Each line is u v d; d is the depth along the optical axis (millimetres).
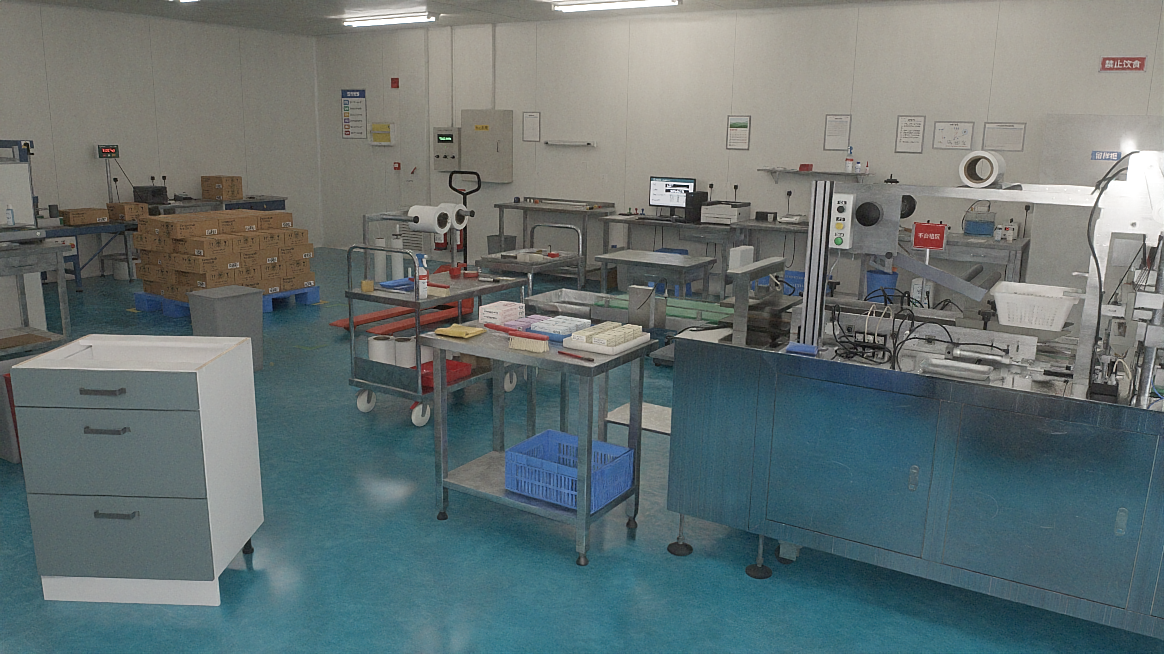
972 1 7065
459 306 5527
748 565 3205
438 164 10259
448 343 3309
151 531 2792
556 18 9089
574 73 9187
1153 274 2891
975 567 2720
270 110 10722
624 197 9135
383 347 4785
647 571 3175
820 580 3131
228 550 2951
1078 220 6540
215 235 7238
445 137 10124
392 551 3284
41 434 2719
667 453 4361
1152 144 6196
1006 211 7219
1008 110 7073
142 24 9179
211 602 2870
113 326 6836
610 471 3256
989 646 2727
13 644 2616
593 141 9174
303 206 11368
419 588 3022
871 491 2859
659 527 3535
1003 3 6949
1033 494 2590
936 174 7462
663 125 8750
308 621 2799
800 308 3200
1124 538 2477
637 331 3341
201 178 9879
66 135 8672
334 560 3203
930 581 3133
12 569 3062
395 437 4505
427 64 10190
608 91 9011
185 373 2672
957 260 7496
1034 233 6719
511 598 2971
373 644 2683
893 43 7454
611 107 9026
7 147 7587
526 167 9730
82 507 2775
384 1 8077
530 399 3942
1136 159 2436
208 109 9995
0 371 4099
